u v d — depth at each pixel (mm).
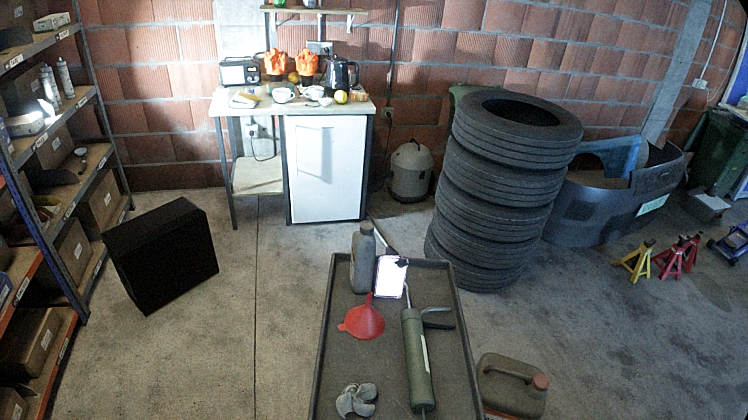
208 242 2026
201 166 2782
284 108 2077
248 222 2619
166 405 1533
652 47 3001
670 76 3210
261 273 2233
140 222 1769
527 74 2921
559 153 1664
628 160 3615
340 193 2515
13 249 1459
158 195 2796
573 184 2349
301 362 1779
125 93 2335
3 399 1155
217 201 2793
